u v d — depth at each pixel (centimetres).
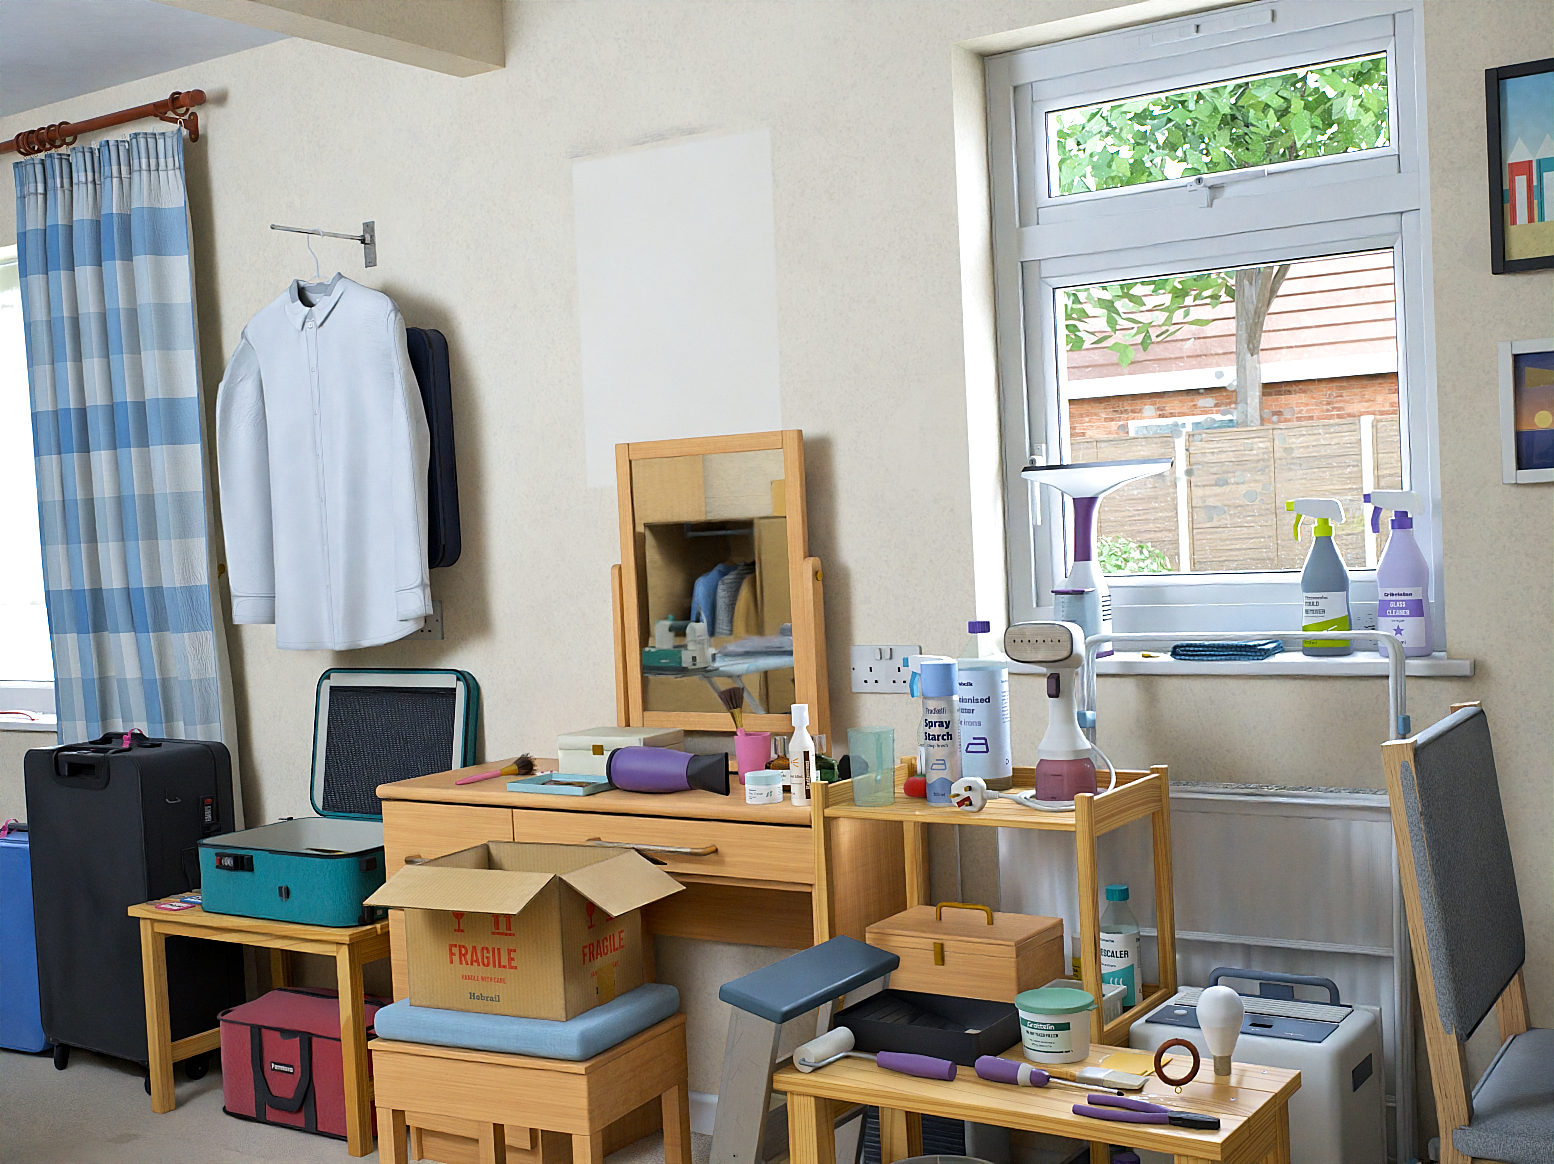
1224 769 297.5
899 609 329.8
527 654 380.3
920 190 322.1
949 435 321.9
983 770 281.8
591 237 364.0
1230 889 289.7
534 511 376.9
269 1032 376.2
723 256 346.5
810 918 340.0
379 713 399.1
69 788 415.6
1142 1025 256.0
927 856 327.2
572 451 370.2
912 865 300.2
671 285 353.7
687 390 353.1
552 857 304.9
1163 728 303.0
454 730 386.2
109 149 425.9
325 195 405.3
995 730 281.7
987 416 326.1
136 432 429.1
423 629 395.3
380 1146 292.7
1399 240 291.5
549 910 278.2
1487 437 271.6
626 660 356.4
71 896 418.4
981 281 325.1
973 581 321.1
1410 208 288.3
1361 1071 248.5
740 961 354.5
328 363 381.5
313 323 383.4
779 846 298.5
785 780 312.5
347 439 378.6
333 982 419.6
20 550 485.2
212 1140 371.2
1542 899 271.3
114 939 408.7
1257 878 286.6
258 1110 378.9
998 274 329.0
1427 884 210.5
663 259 354.4
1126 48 311.7
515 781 334.1
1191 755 300.5
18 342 475.7
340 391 379.2
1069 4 304.4
